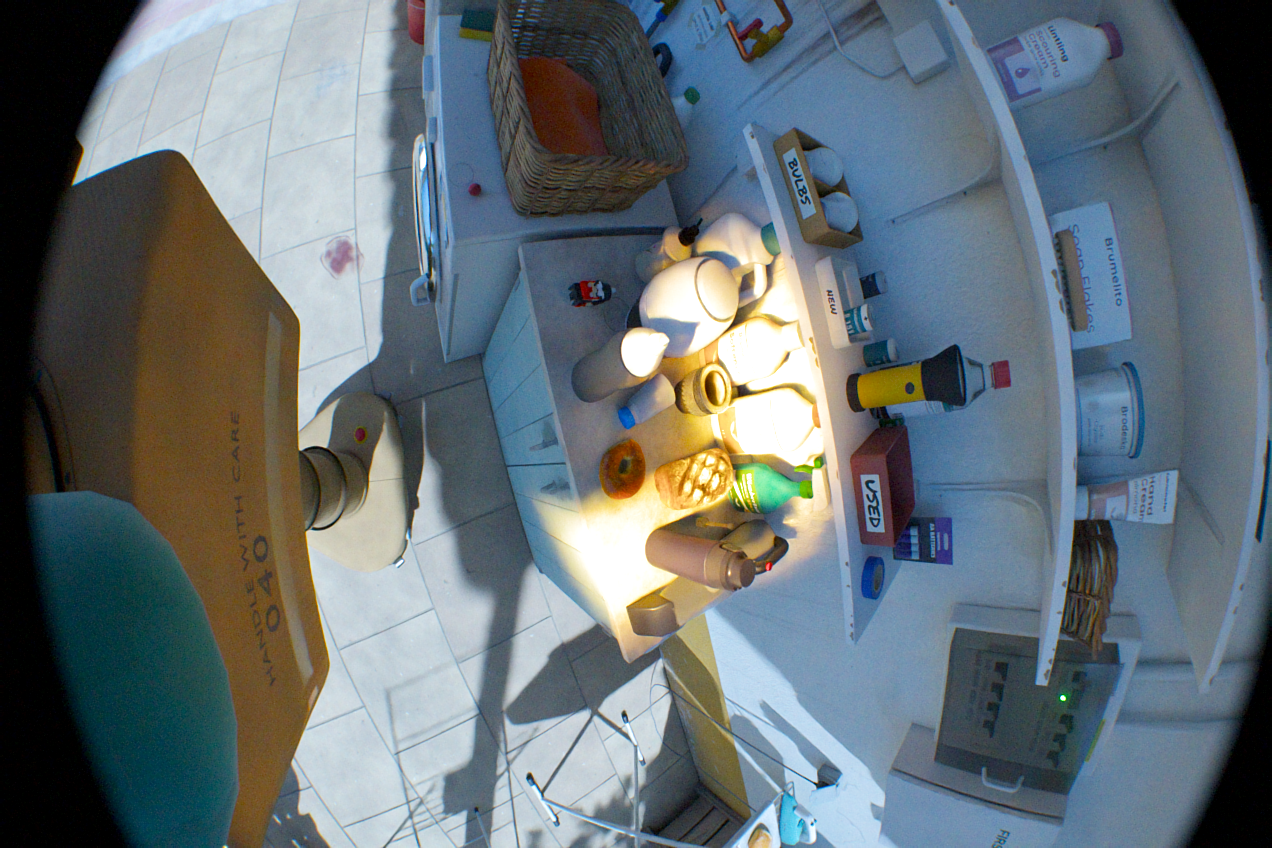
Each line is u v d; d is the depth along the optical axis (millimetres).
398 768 969
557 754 1373
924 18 302
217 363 122
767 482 755
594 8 539
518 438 1017
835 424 473
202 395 107
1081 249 208
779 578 941
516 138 495
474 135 563
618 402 713
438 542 1203
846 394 499
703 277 544
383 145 1068
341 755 838
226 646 101
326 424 806
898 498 552
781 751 1099
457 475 1266
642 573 720
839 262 484
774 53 543
